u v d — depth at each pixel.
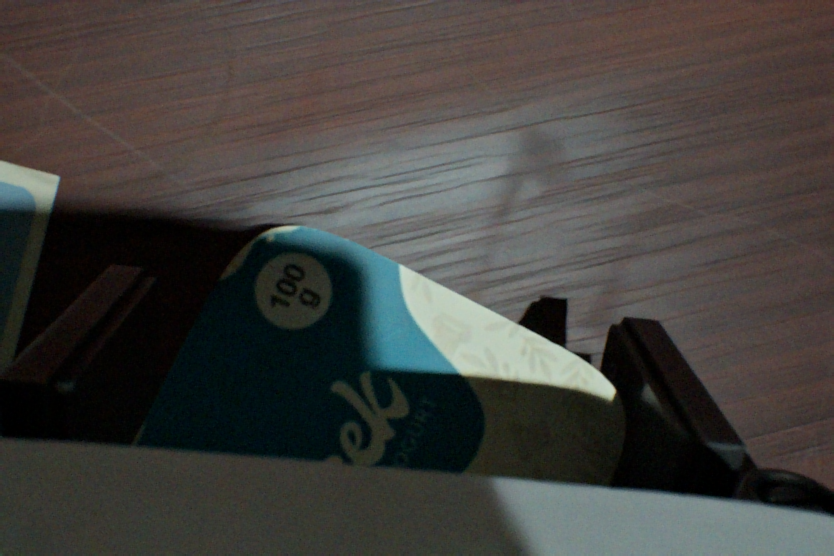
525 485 0.063
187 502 0.056
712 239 0.171
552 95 0.166
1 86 0.153
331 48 0.160
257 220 0.160
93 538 0.052
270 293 0.110
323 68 0.160
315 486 0.059
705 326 0.172
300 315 0.111
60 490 0.056
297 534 0.054
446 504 0.059
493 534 0.057
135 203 0.157
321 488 0.059
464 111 0.164
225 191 0.159
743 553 0.059
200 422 0.109
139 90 0.156
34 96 0.154
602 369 0.134
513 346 0.115
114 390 0.110
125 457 0.060
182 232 0.158
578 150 0.167
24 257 0.154
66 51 0.154
